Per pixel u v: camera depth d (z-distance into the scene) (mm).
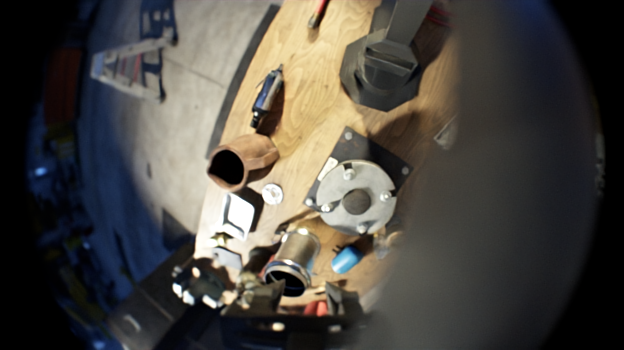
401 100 435
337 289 197
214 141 1570
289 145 536
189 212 1906
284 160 551
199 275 791
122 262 3538
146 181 1989
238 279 544
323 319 124
